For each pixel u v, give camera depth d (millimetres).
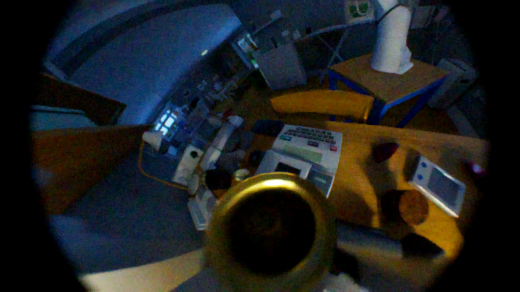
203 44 2057
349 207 116
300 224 86
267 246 73
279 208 117
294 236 76
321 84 1336
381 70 166
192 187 435
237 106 2694
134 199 152
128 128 193
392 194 62
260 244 75
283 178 72
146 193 223
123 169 196
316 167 166
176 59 1583
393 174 83
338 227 87
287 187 71
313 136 215
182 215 274
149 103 1882
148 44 539
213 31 1698
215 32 1831
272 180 72
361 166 142
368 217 80
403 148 83
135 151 368
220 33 2115
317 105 309
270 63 1405
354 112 212
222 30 1985
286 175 73
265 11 805
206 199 330
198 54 2495
